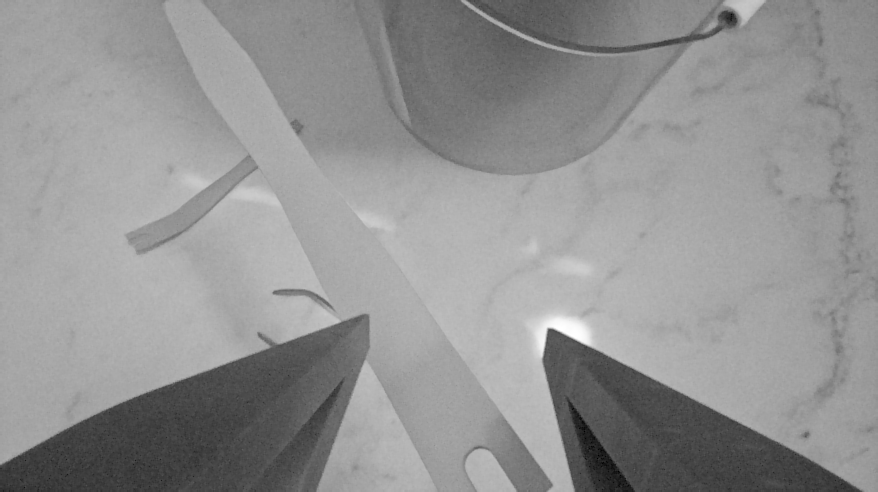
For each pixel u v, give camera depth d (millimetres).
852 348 382
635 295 398
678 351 385
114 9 488
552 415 377
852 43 450
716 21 237
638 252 407
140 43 476
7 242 428
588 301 398
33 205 436
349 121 447
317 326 400
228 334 401
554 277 404
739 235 408
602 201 419
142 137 450
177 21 152
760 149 426
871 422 368
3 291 417
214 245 421
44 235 429
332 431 98
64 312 410
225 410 65
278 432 71
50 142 452
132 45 476
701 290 397
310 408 84
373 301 125
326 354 89
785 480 56
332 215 132
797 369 379
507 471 97
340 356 97
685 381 380
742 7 225
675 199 417
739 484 55
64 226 430
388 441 376
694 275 400
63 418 388
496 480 366
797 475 57
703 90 443
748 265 401
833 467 361
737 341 386
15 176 444
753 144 428
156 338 402
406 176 431
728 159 425
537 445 371
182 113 455
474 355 390
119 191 437
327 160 438
